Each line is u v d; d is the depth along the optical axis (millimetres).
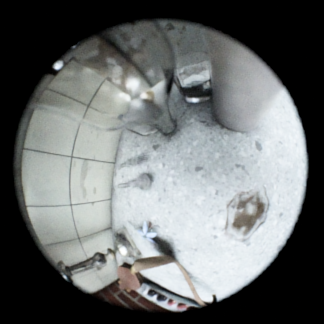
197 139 133
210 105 122
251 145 82
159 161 172
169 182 154
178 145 152
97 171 222
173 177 151
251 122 62
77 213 158
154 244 152
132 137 236
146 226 160
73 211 148
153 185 173
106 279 154
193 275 84
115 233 232
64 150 129
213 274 63
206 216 109
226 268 56
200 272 80
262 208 60
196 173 129
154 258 90
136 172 207
